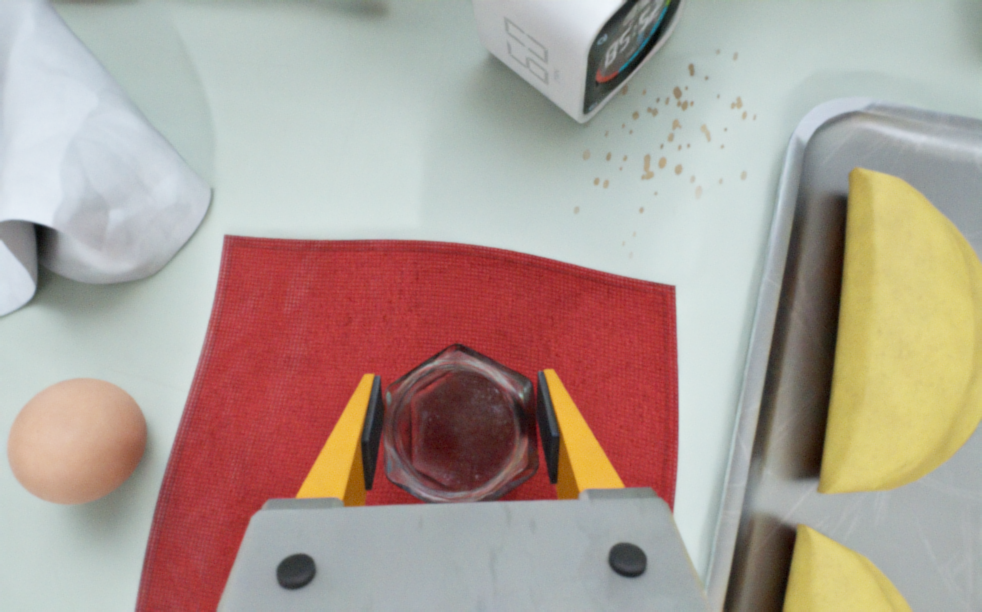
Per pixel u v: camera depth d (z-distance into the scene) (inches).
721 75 9.75
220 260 9.92
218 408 9.41
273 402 9.36
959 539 7.89
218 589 8.86
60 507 9.50
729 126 9.56
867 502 8.12
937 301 7.52
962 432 7.66
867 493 8.14
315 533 4.25
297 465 9.14
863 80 9.47
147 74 10.99
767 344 8.37
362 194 10.03
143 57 11.08
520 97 10.07
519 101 10.06
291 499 5.26
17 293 10.25
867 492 8.14
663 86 9.82
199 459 9.28
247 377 9.46
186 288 10.03
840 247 8.85
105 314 10.10
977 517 7.91
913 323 7.50
